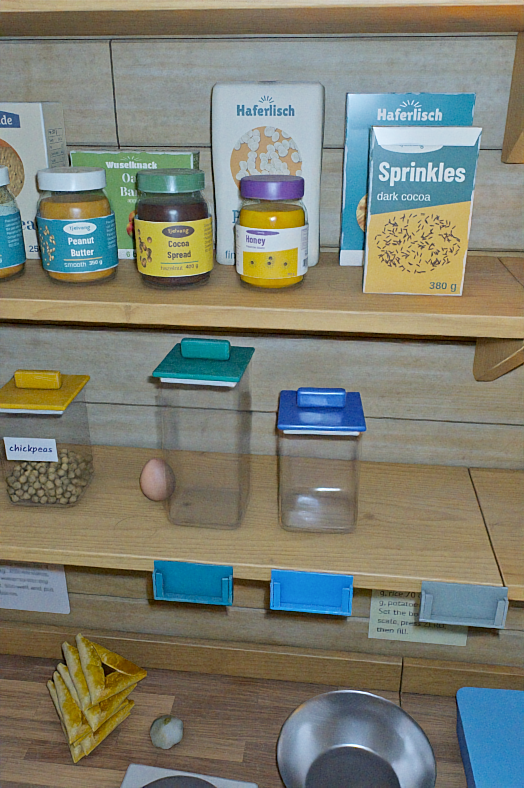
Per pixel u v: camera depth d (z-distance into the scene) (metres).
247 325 0.628
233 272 0.740
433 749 0.992
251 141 0.716
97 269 0.679
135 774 0.930
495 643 1.051
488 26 0.663
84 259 0.669
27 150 0.749
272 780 0.948
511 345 0.682
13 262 0.697
